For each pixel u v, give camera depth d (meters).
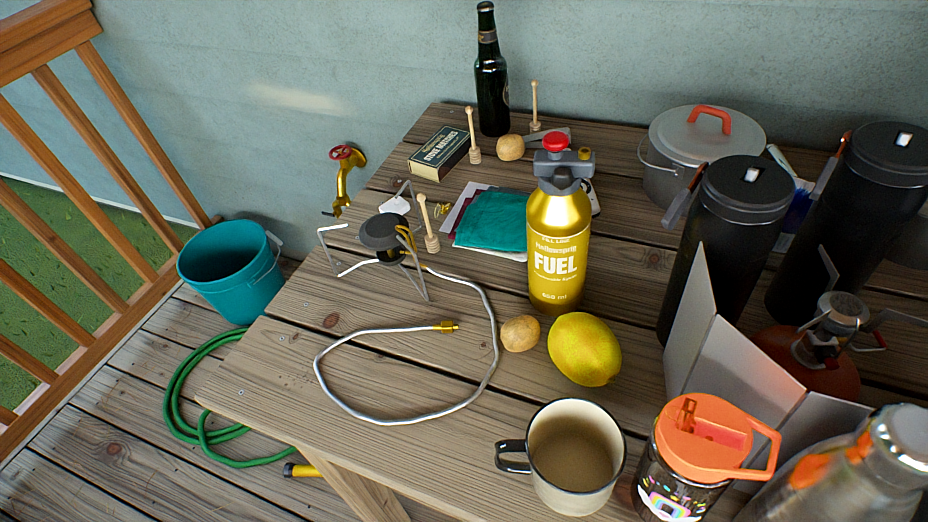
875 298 0.624
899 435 0.266
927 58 0.705
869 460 0.279
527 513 0.505
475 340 0.650
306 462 1.349
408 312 0.693
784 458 0.425
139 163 1.843
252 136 1.442
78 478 1.394
